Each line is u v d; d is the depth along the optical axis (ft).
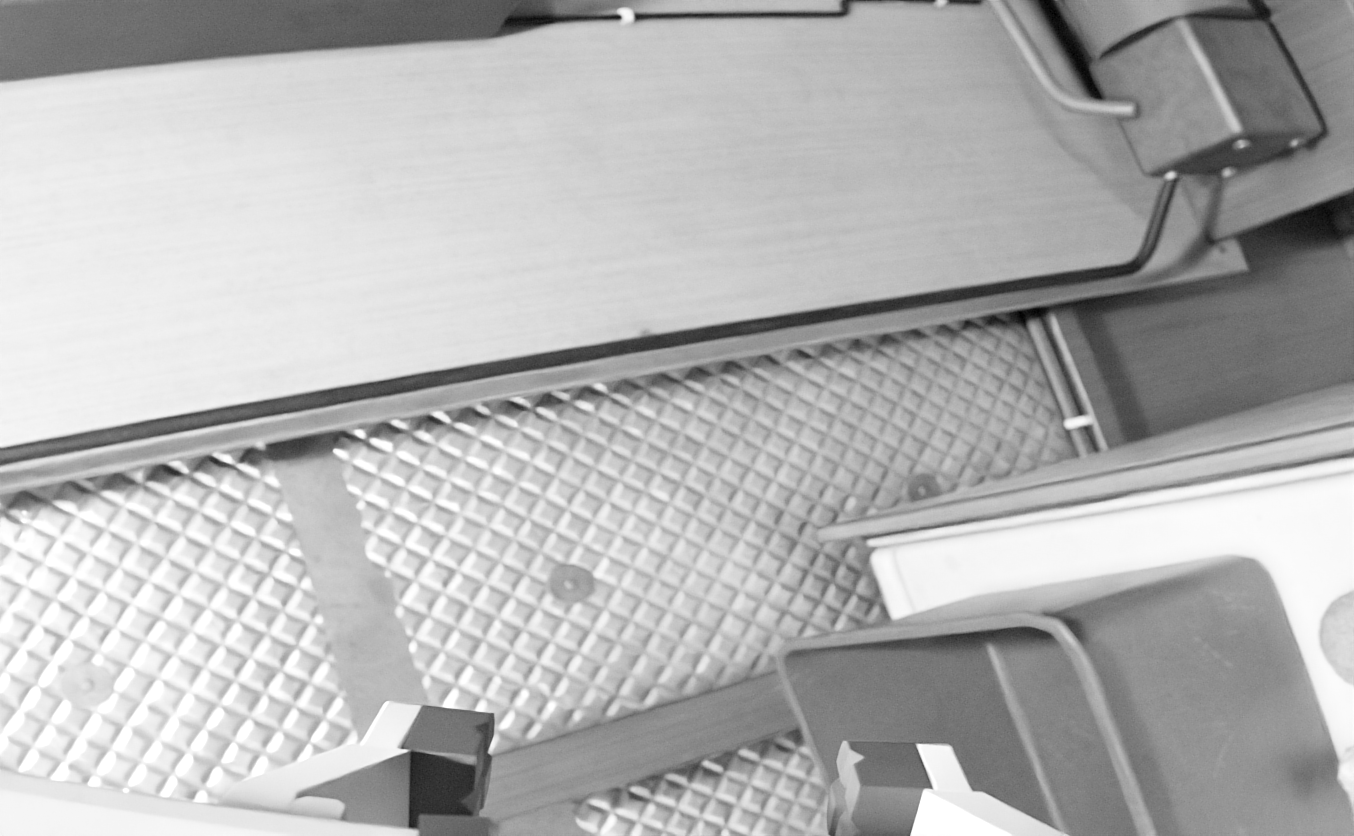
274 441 2.418
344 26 2.518
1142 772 1.649
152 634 2.400
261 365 2.414
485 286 2.654
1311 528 1.810
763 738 2.706
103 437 2.086
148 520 2.448
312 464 2.628
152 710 2.355
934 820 0.481
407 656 2.607
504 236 2.702
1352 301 4.327
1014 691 2.557
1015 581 2.478
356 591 2.599
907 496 3.235
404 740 0.494
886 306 2.877
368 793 0.466
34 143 2.318
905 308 2.913
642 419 2.974
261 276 2.456
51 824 0.346
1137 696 1.686
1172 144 3.139
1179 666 1.739
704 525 2.965
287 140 2.548
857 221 3.112
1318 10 3.063
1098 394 3.472
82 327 2.282
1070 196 3.465
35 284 2.261
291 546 2.569
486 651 2.681
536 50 2.857
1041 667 2.463
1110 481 2.042
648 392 2.996
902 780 0.495
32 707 2.261
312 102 2.592
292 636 2.517
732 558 2.979
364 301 2.535
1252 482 1.903
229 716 2.414
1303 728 1.819
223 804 0.414
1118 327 3.736
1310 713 1.836
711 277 2.891
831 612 3.053
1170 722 1.699
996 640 2.570
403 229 2.609
